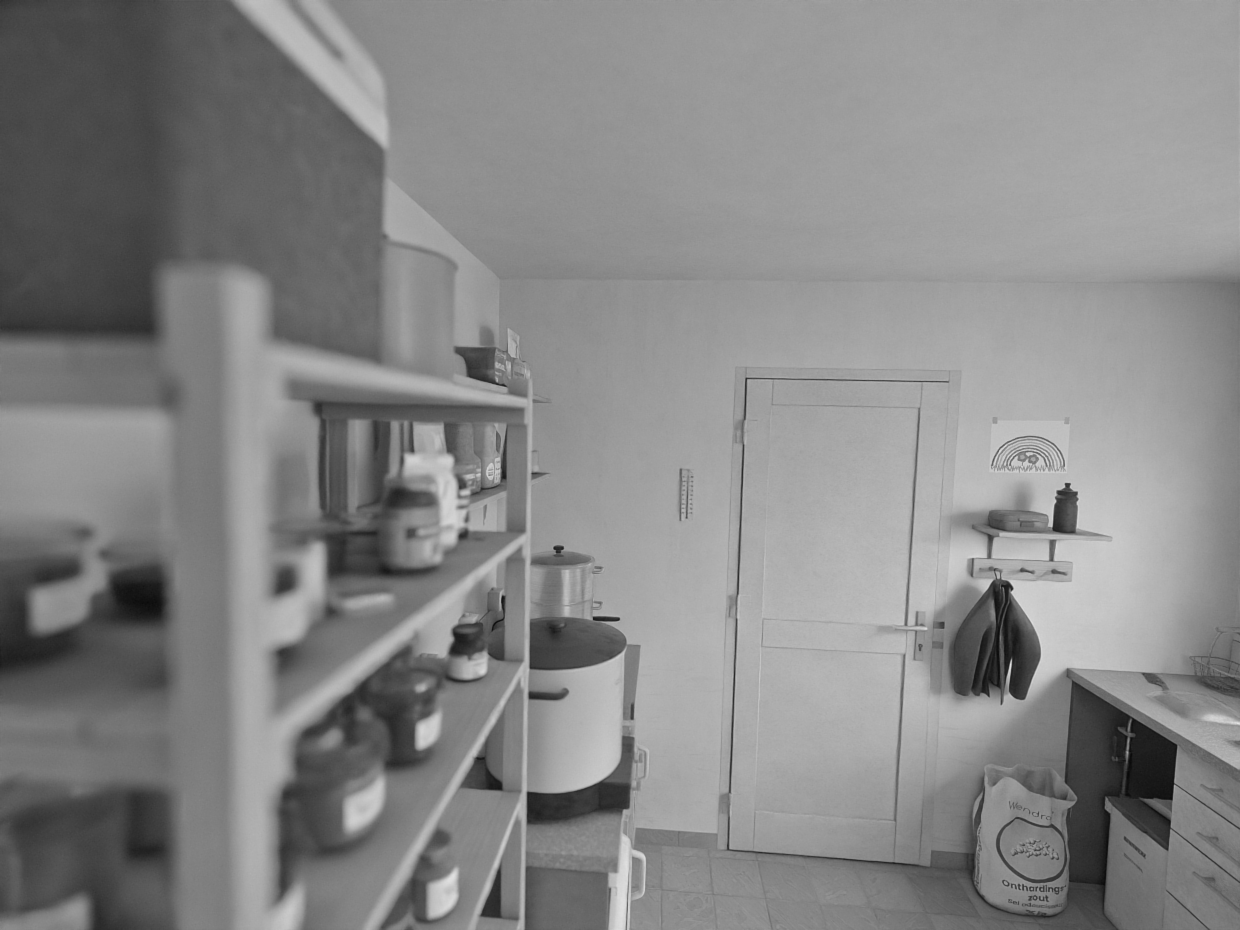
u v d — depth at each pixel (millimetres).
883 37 929
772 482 2493
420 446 1372
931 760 2526
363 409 1198
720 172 1424
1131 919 2202
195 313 373
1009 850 2313
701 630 2559
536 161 1390
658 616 2568
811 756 2562
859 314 2421
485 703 1045
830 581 2504
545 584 2066
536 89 1093
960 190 1498
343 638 600
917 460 2436
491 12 894
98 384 417
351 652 565
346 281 684
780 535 2506
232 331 375
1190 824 1927
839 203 1599
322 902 609
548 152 1343
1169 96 1075
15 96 453
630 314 2488
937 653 2493
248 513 394
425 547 848
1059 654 2457
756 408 2467
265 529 411
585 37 944
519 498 1209
